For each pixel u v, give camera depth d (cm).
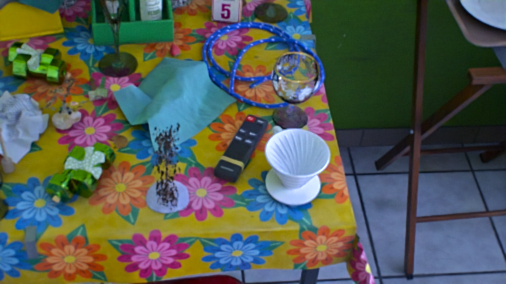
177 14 185.7
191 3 189.0
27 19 173.4
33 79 166.9
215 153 155.6
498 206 249.7
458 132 263.3
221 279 170.4
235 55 176.7
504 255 236.4
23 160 151.0
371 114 253.7
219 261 148.5
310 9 212.4
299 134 147.6
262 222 144.5
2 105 159.3
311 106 166.9
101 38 174.2
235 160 151.7
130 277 148.1
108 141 155.9
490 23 180.0
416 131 213.5
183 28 182.2
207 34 181.2
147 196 146.5
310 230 144.7
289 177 140.5
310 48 180.2
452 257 234.6
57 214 142.6
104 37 174.1
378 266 230.5
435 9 224.5
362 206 245.9
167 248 143.8
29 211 142.7
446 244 237.8
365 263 149.0
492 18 182.9
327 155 143.7
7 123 153.9
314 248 148.0
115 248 142.3
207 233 142.3
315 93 169.8
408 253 225.1
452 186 254.3
